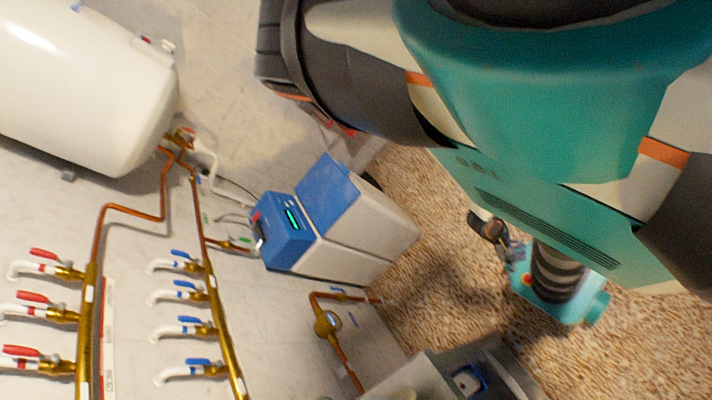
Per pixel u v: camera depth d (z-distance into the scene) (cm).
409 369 47.7
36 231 49.4
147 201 89.9
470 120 8.0
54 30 43.7
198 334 62.3
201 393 55.3
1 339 30.4
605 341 87.4
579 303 82.8
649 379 72.3
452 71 6.0
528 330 107.4
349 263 134.5
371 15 8.7
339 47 11.2
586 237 14.1
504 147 7.8
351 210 110.4
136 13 80.0
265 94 128.7
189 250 89.2
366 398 50.4
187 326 61.1
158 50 66.3
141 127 65.6
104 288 55.5
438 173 158.4
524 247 110.0
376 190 148.0
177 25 90.7
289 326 96.7
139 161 74.9
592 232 12.7
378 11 8.4
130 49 60.6
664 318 75.9
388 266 157.0
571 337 96.0
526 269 97.8
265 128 140.3
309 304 116.2
